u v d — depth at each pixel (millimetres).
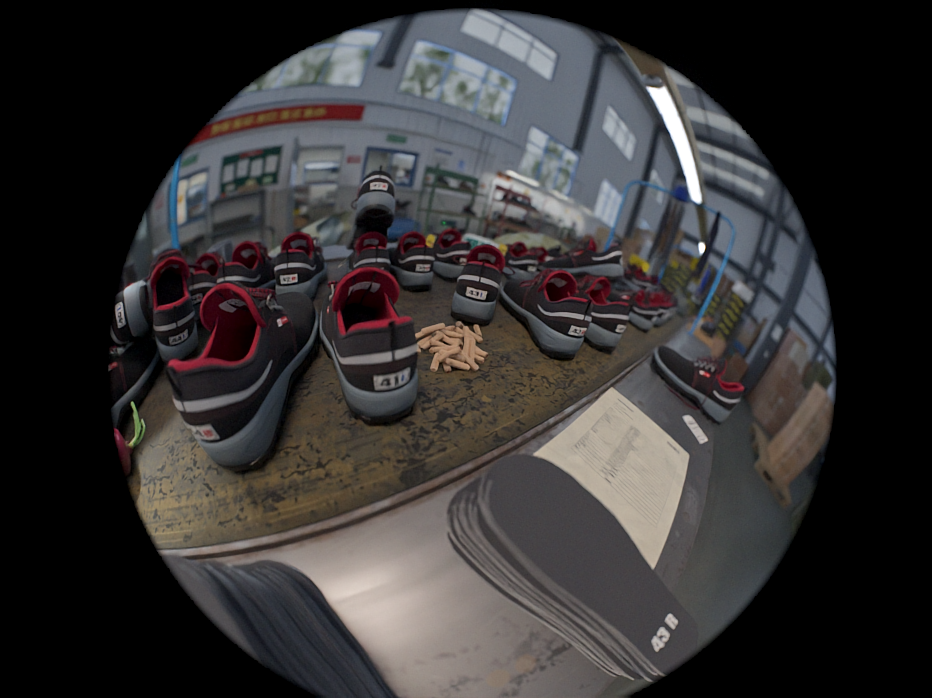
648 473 266
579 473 255
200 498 107
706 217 1037
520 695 55
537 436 292
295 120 1628
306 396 255
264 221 2548
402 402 241
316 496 171
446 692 57
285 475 174
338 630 81
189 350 206
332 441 221
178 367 81
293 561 116
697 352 922
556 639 103
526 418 313
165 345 153
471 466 228
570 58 2142
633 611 83
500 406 321
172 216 194
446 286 646
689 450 318
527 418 314
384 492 196
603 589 102
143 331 112
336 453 212
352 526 162
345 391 233
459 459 245
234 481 142
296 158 2059
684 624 57
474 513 163
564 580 109
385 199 396
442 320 479
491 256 499
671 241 1180
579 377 423
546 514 150
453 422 283
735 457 1396
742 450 1509
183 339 183
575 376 423
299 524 144
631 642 61
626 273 1076
